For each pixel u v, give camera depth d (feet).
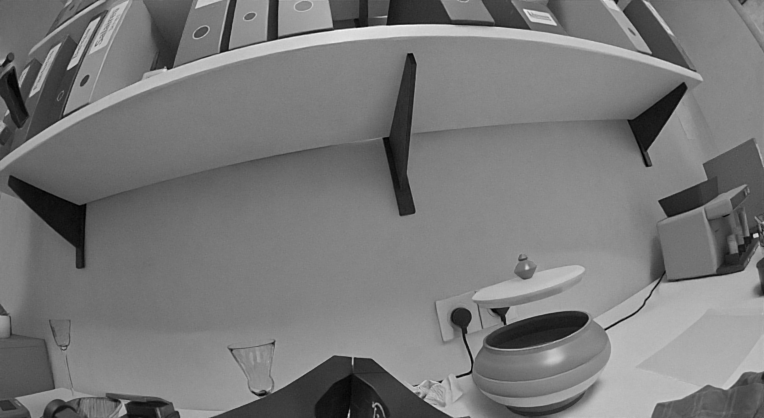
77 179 1.323
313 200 1.905
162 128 1.249
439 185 2.001
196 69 1.008
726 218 1.273
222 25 1.091
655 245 2.035
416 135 2.093
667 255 1.650
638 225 2.071
